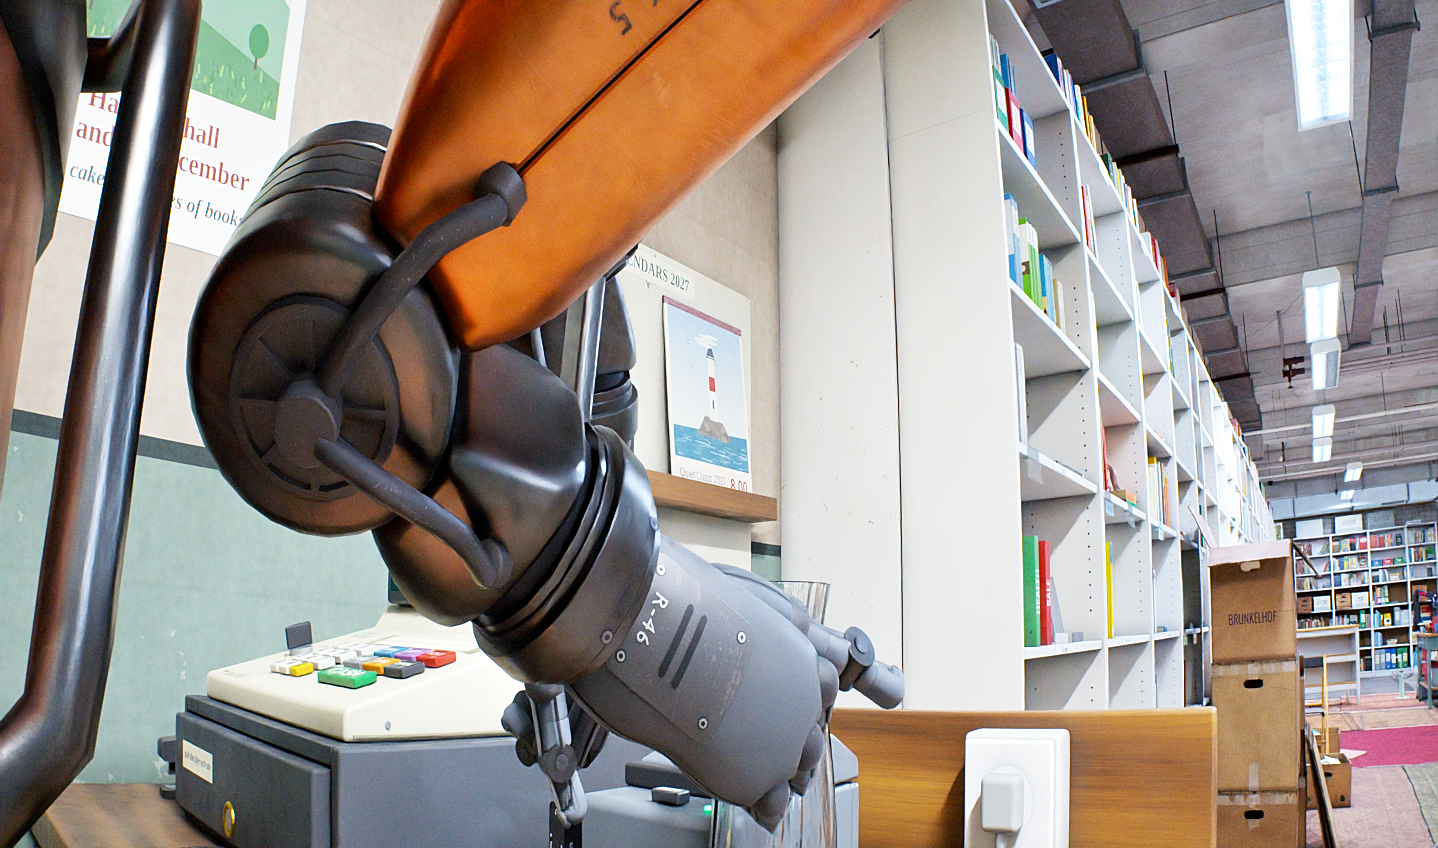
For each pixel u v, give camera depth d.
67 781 0.086
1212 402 5.818
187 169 1.061
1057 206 2.299
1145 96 3.432
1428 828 3.959
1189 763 0.660
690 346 1.865
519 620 0.236
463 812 0.680
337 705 0.645
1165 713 0.680
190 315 1.059
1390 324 7.239
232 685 0.793
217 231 1.095
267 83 1.165
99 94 0.960
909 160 2.019
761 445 2.084
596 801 0.622
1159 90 4.234
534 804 0.739
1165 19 3.270
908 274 1.990
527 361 0.256
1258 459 9.406
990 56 1.918
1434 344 6.959
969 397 1.860
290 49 1.197
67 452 0.092
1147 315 3.789
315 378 0.183
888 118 2.068
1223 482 5.828
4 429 0.105
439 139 0.178
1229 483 6.464
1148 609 2.944
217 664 1.050
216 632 1.054
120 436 0.097
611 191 0.191
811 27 0.184
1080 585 2.381
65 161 0.114
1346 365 6.896
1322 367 6.502
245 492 0.197
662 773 0.651
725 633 0.271
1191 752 0.660
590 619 0.236
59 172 0.112
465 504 0.216
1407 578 13.576
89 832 0.686
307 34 1.222
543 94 0.178
